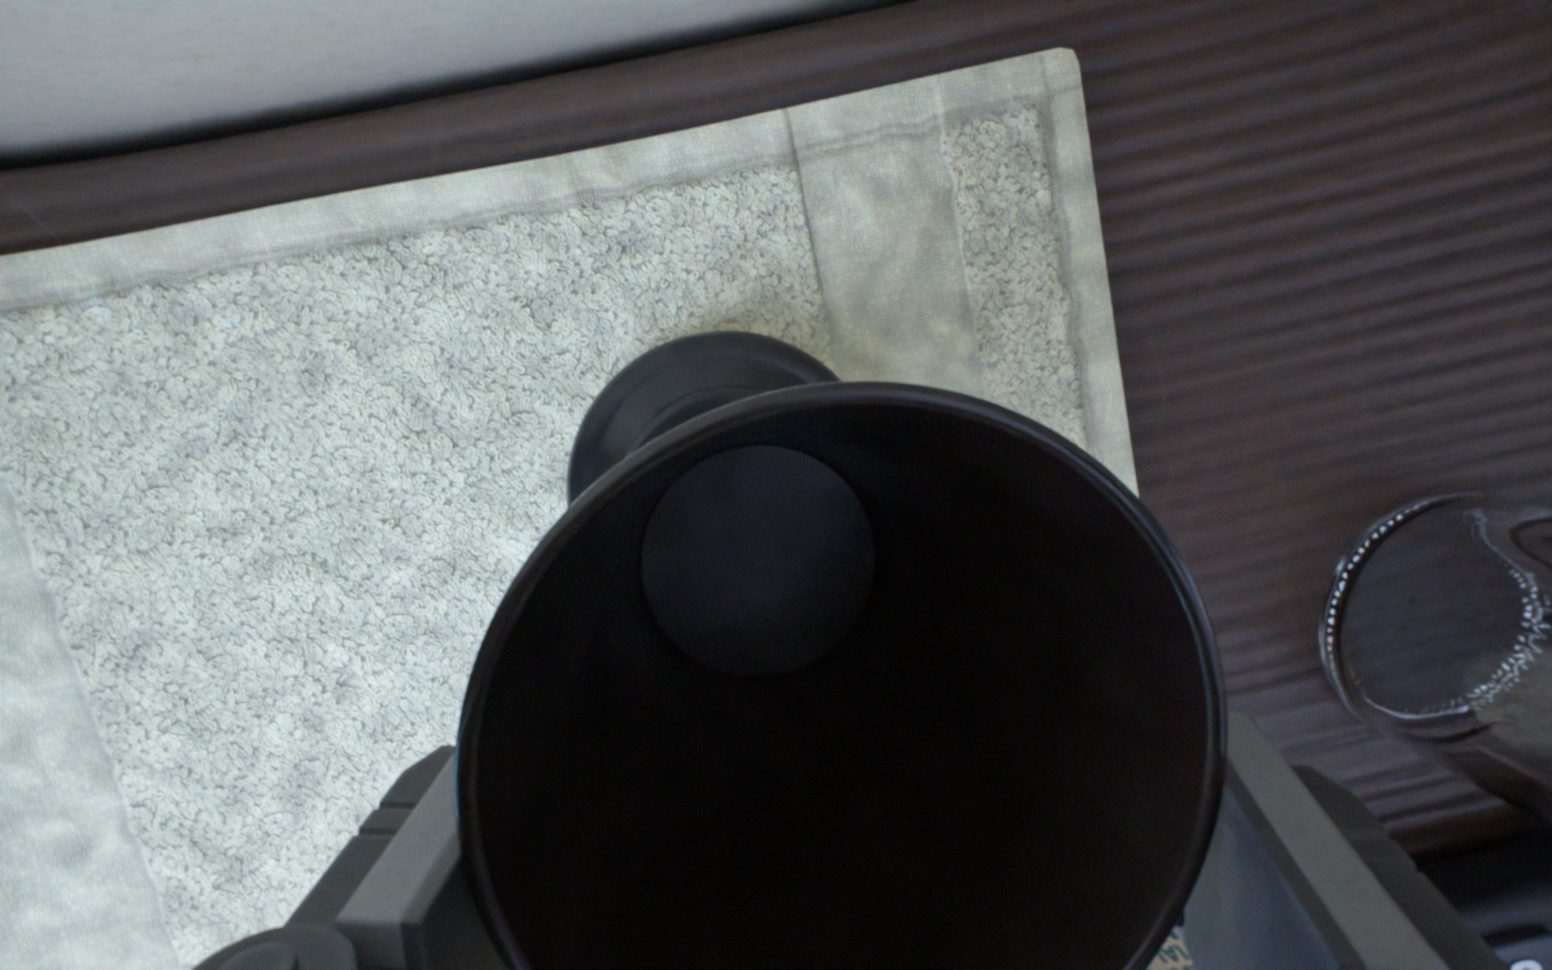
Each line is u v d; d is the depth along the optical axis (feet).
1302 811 0.281
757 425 0.308
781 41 0.760
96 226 0.727
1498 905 0.874
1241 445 0.854
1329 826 0.274
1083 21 0.780
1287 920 0.254
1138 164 0.804
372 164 0.740
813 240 0.772
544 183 0.743
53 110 0.665
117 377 0.733
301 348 0.743
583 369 0.768
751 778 0.452
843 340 0.787
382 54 0.673
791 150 0.759
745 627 0.535
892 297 0.786
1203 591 0.873
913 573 0.491
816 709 0.504
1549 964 0.870
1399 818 0.931
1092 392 0.818
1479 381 0.868
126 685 0.770
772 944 0.358
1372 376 0.856
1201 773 0.295
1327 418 0.858
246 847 0.801
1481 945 0.253
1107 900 0.318
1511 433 0.879
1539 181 0.843
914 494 0.440
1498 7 0.815
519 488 0.778
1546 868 0.891
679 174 0.753
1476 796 0.936
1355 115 0.817
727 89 0.759
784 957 0.353
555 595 0.313
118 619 0.761
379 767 0.803
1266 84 0.805
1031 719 0.382
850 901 0.379
